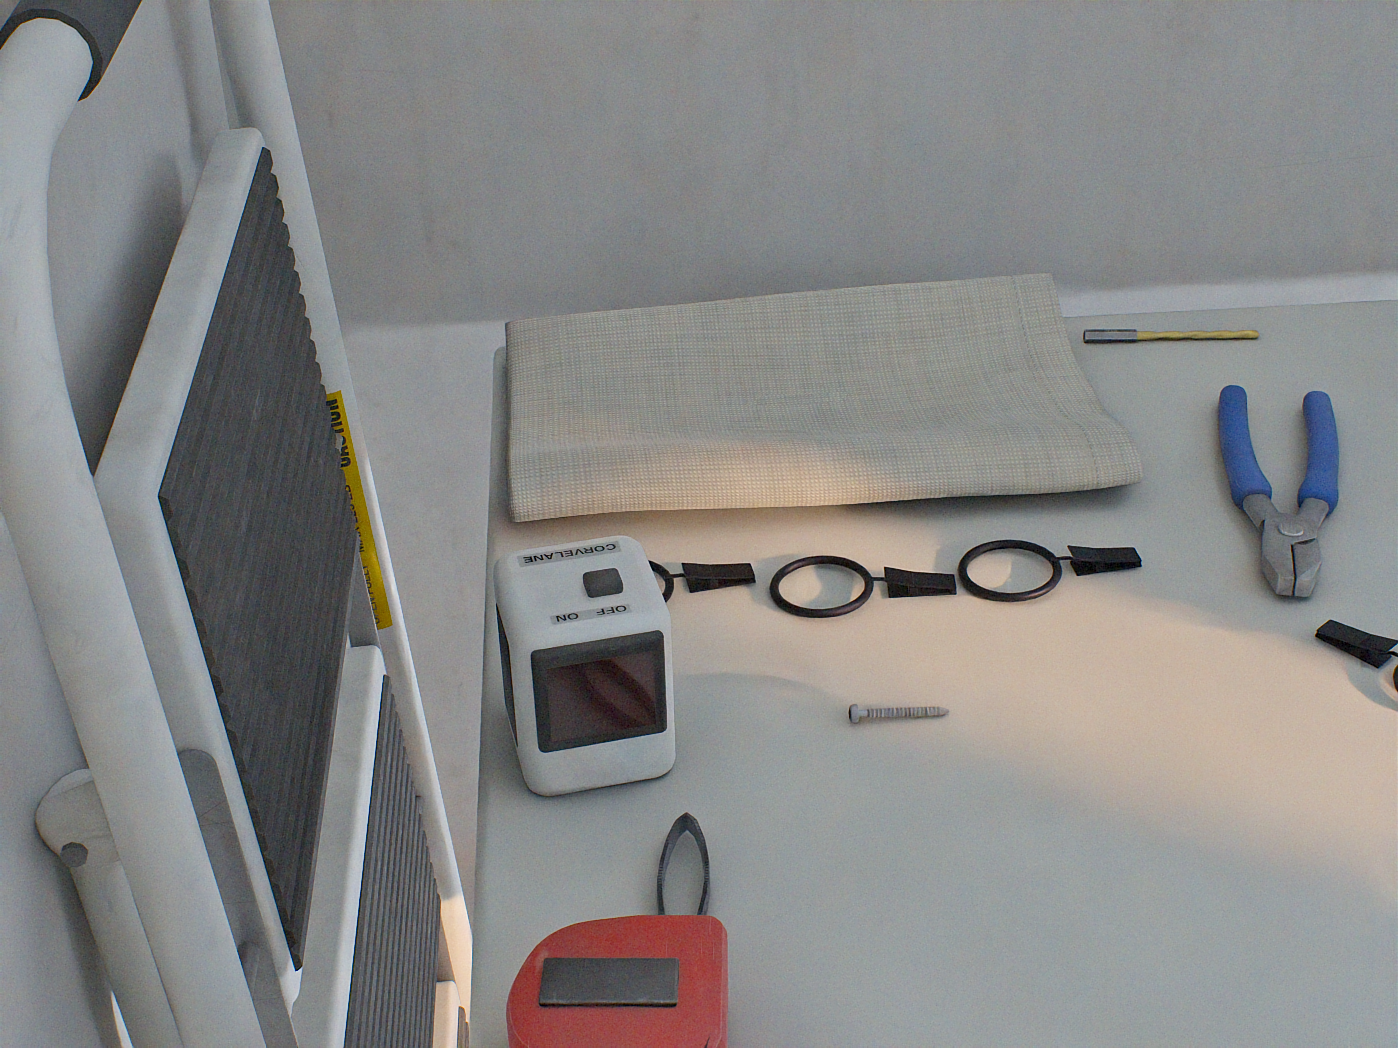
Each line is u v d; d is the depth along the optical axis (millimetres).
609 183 1083
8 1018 596
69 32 601
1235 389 1002
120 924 667
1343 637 835
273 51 931
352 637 1053
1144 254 1130
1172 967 687
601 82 1052
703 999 631
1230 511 932
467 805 1311
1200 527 921
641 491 915
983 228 1114
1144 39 1061
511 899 721
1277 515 904
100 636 570
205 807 688
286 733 775
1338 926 702
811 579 891
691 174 1084
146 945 677
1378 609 863
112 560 568
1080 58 1064
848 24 1045
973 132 1083
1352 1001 673
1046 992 678
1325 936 698
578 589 750
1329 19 1063
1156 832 745
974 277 1130
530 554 771
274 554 793
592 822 756
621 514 940
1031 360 1030
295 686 803
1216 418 1005
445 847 1198
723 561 904
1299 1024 664
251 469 772
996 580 887
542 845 746
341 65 1037
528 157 1071
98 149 766
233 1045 662
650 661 737
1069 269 1132
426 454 1166
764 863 735
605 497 914
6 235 529
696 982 637
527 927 709
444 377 1139
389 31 1029
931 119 1077
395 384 1139
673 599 880
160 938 633
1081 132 1087
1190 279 1141
